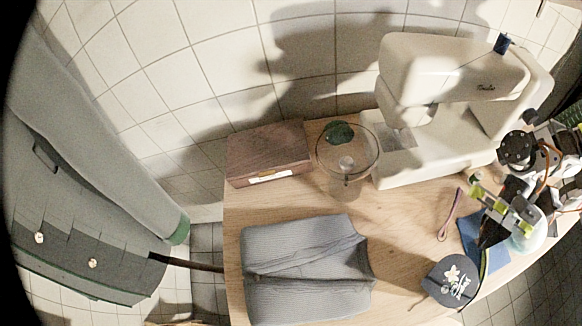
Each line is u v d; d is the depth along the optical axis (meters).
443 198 0.447
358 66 0.452
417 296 0.333
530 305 0.781
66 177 0.098
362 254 0.379
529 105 0.312
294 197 0.444
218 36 0.303
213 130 0.507
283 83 0.447
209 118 0.468
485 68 0.244
